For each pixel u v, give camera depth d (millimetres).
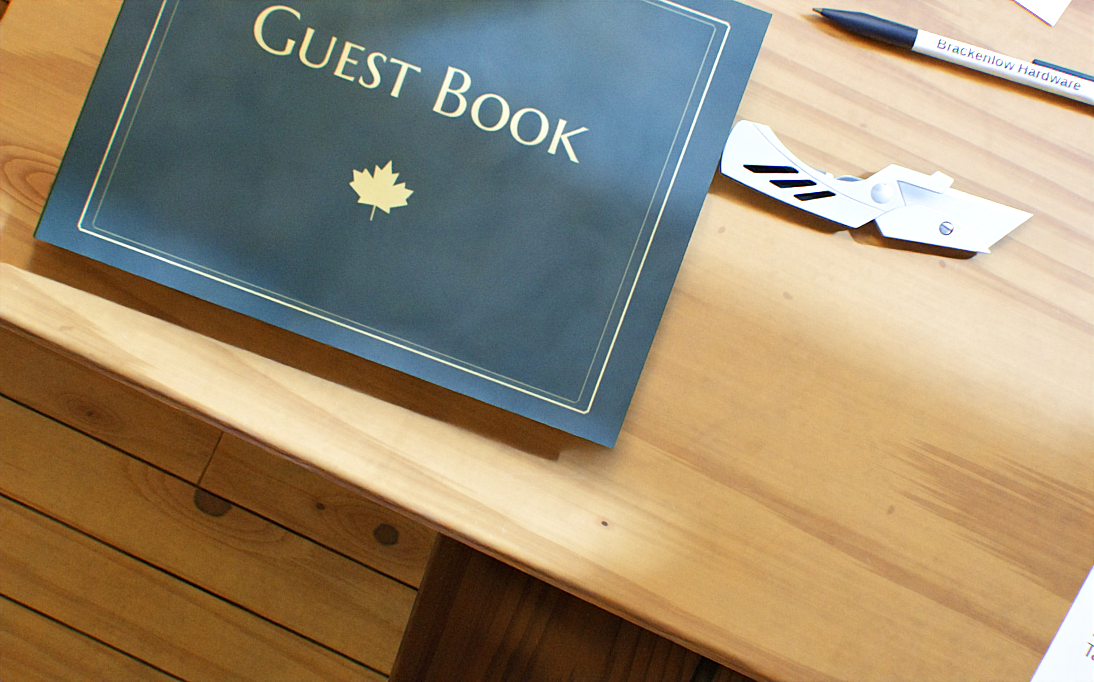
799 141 558
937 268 557
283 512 1299
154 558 1298
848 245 557
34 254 556
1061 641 551
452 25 540
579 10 540
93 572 1297
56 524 1299
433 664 823
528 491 553
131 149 537
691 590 552
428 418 554
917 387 555
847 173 558
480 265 536
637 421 554
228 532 1299
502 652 823
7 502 1299
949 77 559
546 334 535
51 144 558
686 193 537
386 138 538
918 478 553
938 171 550
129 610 1296
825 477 553
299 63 539
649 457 553
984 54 551
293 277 536
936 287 556
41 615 1296
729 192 557
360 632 1296
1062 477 554
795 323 556
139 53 539
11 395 1303
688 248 557
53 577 1297
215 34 539
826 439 554
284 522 1299
